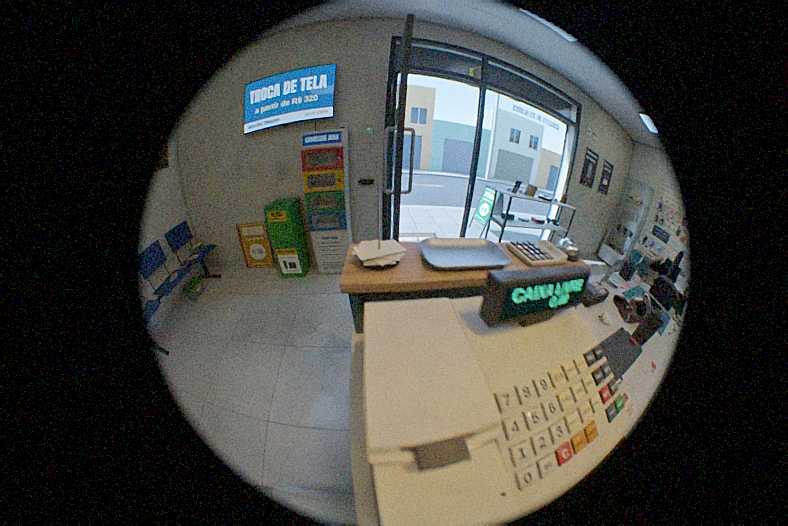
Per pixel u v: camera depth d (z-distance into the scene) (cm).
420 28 93.0
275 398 83.0
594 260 283.9
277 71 92.5
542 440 11.3
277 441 60.4
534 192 187.9
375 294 44.7
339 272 199.0
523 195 187.1
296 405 83.5
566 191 215.1
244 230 171.3
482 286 49.4
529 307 20.5
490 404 13.5
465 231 226.5
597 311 46.9
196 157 106.4
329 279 191.3
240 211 159.9
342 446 69.1
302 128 134.7
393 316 23.3
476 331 22.3
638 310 42.3
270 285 172.1
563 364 18.0
